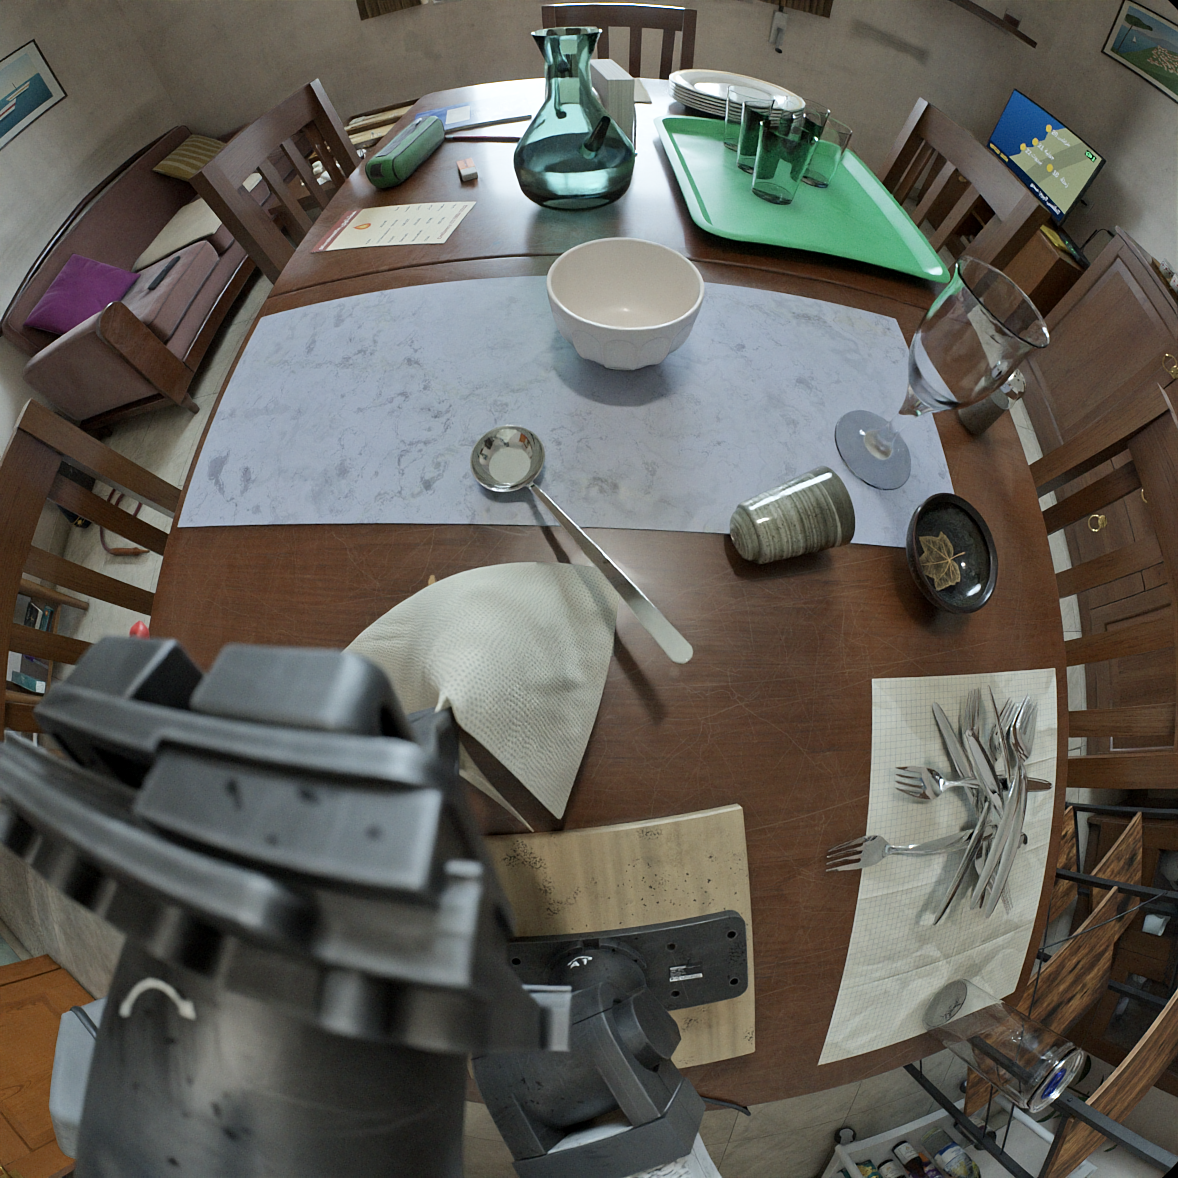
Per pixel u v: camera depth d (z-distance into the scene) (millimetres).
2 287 590
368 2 770
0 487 224
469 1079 224
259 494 356
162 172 1036
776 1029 227
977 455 340
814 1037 221
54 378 892
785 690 298
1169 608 590
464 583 256
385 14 888
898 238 429
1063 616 1010
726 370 365
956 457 340
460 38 1096
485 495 343
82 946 796
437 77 1302
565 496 339
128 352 924
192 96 946
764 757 287
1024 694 280
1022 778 237
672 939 239
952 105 939
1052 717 271
